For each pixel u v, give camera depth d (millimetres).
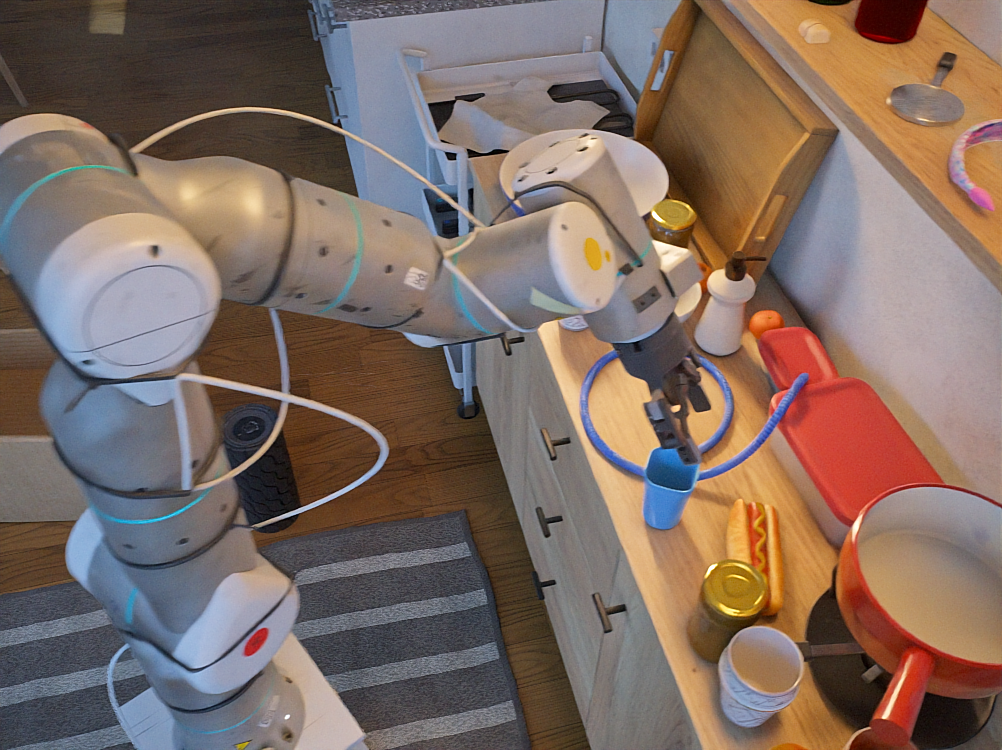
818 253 1400
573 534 1465
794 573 1142
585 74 2147
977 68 973
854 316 1334
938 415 1184
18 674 1863
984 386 1090
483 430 2329
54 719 1800
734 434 1295
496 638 1929
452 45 2070
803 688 1040
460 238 868
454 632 1937
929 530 1033
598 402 1334
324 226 691
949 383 1152
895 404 1272
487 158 1760
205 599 753
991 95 935
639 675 1222
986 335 1072
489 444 2298
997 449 1087
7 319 2587
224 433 1924
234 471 714
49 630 1927
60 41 3701
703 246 1553
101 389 575
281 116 3335
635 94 2027
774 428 1197
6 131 586
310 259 684
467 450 2284
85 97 3409
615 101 2010
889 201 1207
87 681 1852
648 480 1114
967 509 998
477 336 884
